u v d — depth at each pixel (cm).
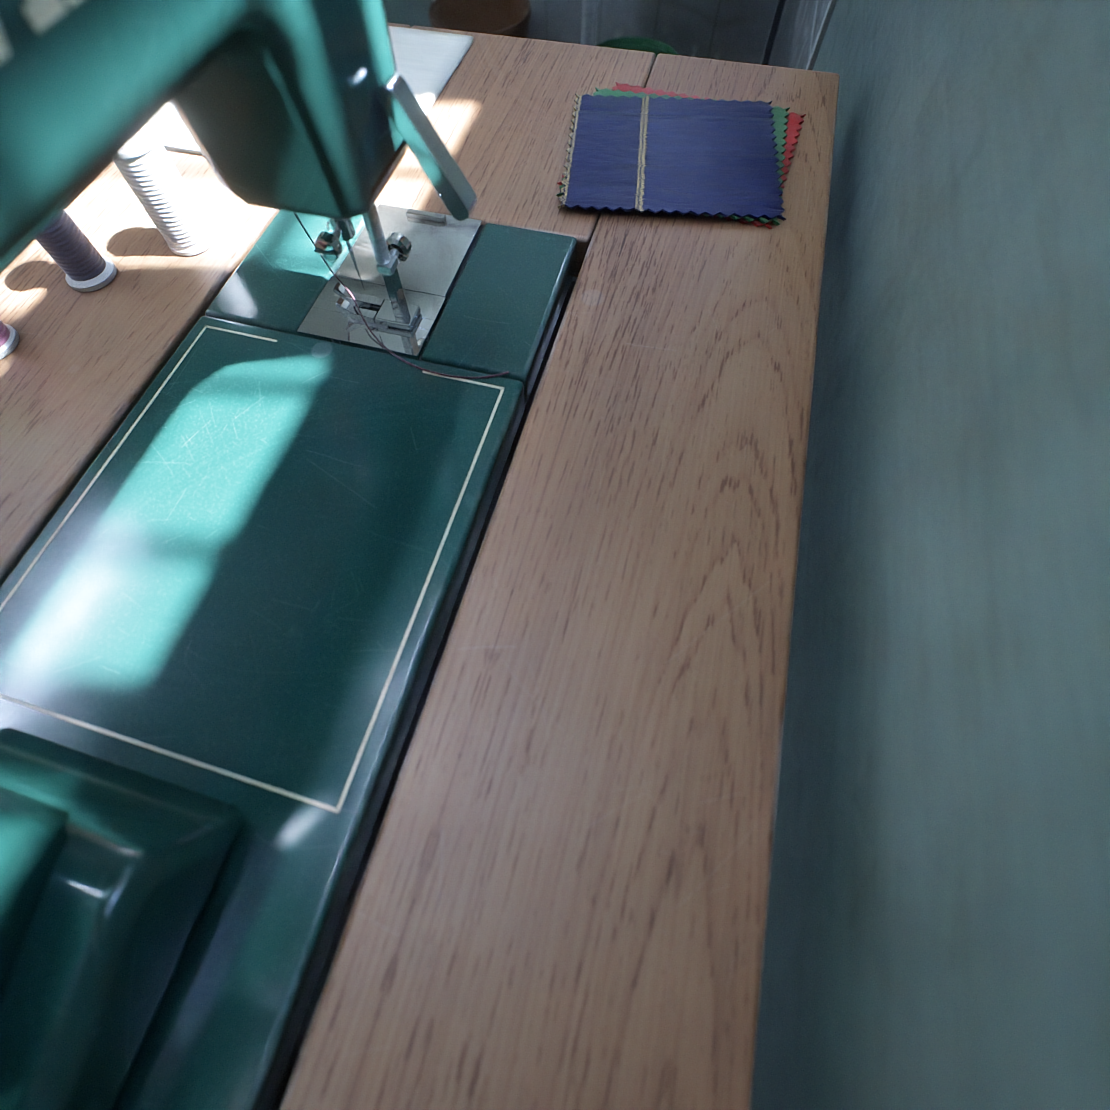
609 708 20.4
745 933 17.3
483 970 17.1
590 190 32.7
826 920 17.9
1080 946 9.6
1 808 14.0
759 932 17.3
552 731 20.1
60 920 13.7
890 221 27.6
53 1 9.7
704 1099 15.6
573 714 20.3
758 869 18.0
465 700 20.6
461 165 35.0
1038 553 12.8
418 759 19.8
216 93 17.5
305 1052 16.3
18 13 9.3
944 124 23.9
